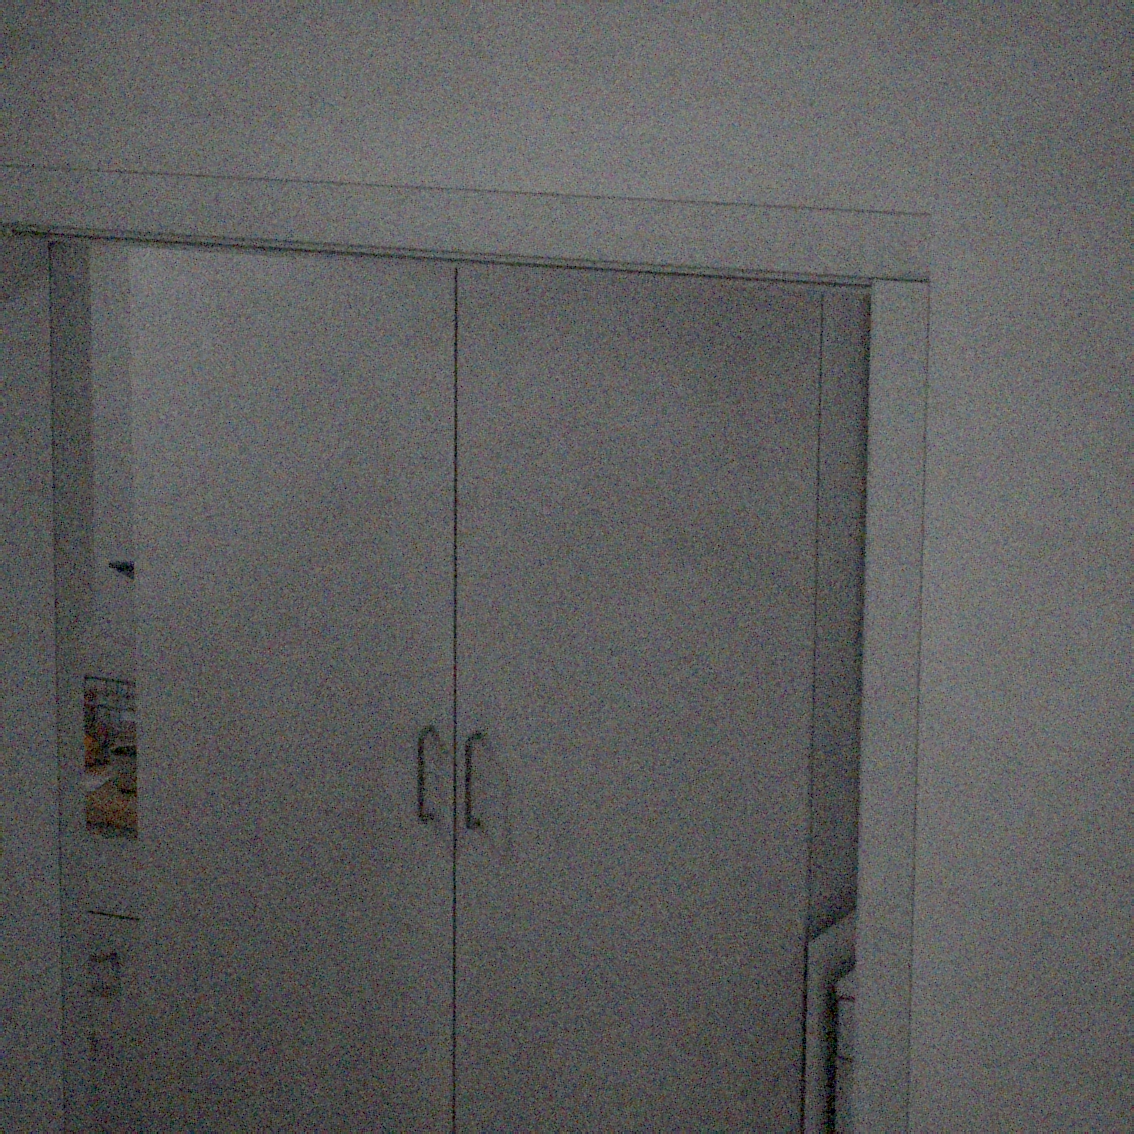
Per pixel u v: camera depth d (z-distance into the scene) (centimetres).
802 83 270.2
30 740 310.5
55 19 301.8
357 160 289.8
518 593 504.2
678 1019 502.5
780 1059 495.7
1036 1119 274.2
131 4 297.9
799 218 272.0
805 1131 490.5
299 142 292.2
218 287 520.3
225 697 530.9
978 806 272.4
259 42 292.5
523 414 499.4
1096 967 269.9
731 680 490.3
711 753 493.5
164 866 541.1
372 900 524.0
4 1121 311.7
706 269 277.9
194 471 527.3
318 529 518.5
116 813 562.1
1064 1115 273.0
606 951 506.4
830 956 489.7
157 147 298.8
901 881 276.5
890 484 271.9
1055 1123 273.5
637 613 495.6
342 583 518.0
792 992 493.2
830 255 271.4
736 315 481.4
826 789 493.8
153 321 526.7
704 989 499.8
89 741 587.8
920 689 273.2
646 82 276.4
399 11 285.8
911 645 273.0
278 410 518.7
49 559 311.0
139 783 540.9
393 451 510.4
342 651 519.8
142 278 526.5
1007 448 266.8
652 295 486.9
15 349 303.4
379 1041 527.3
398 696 516.4
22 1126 314.4
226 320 520.6
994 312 265.7
